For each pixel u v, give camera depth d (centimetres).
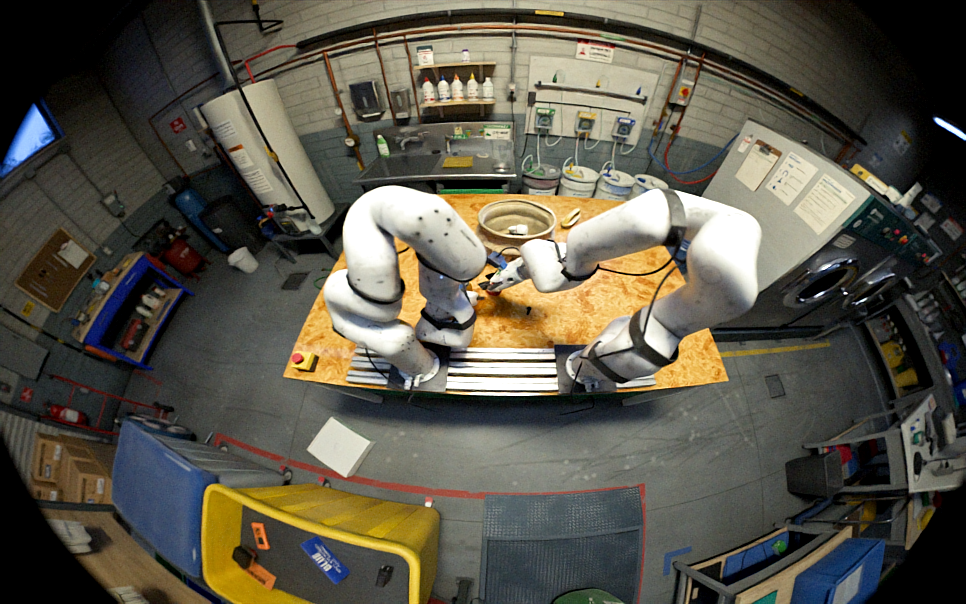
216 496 47.5
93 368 82.9
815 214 64.6
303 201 151.8
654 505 100.8
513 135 157.6
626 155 172.2
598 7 70.0
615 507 101.6
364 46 96.1
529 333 84.8
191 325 173.9
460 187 214.4
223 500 49.4
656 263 106.5
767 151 80.4
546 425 136.4
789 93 78.2
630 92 122.6
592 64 108.5
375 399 133.9
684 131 141.9
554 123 153.9
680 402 140.0
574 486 113.3
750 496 90.8
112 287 96.6
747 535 72.4
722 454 114.1
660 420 133.9
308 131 151.7
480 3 74.5
